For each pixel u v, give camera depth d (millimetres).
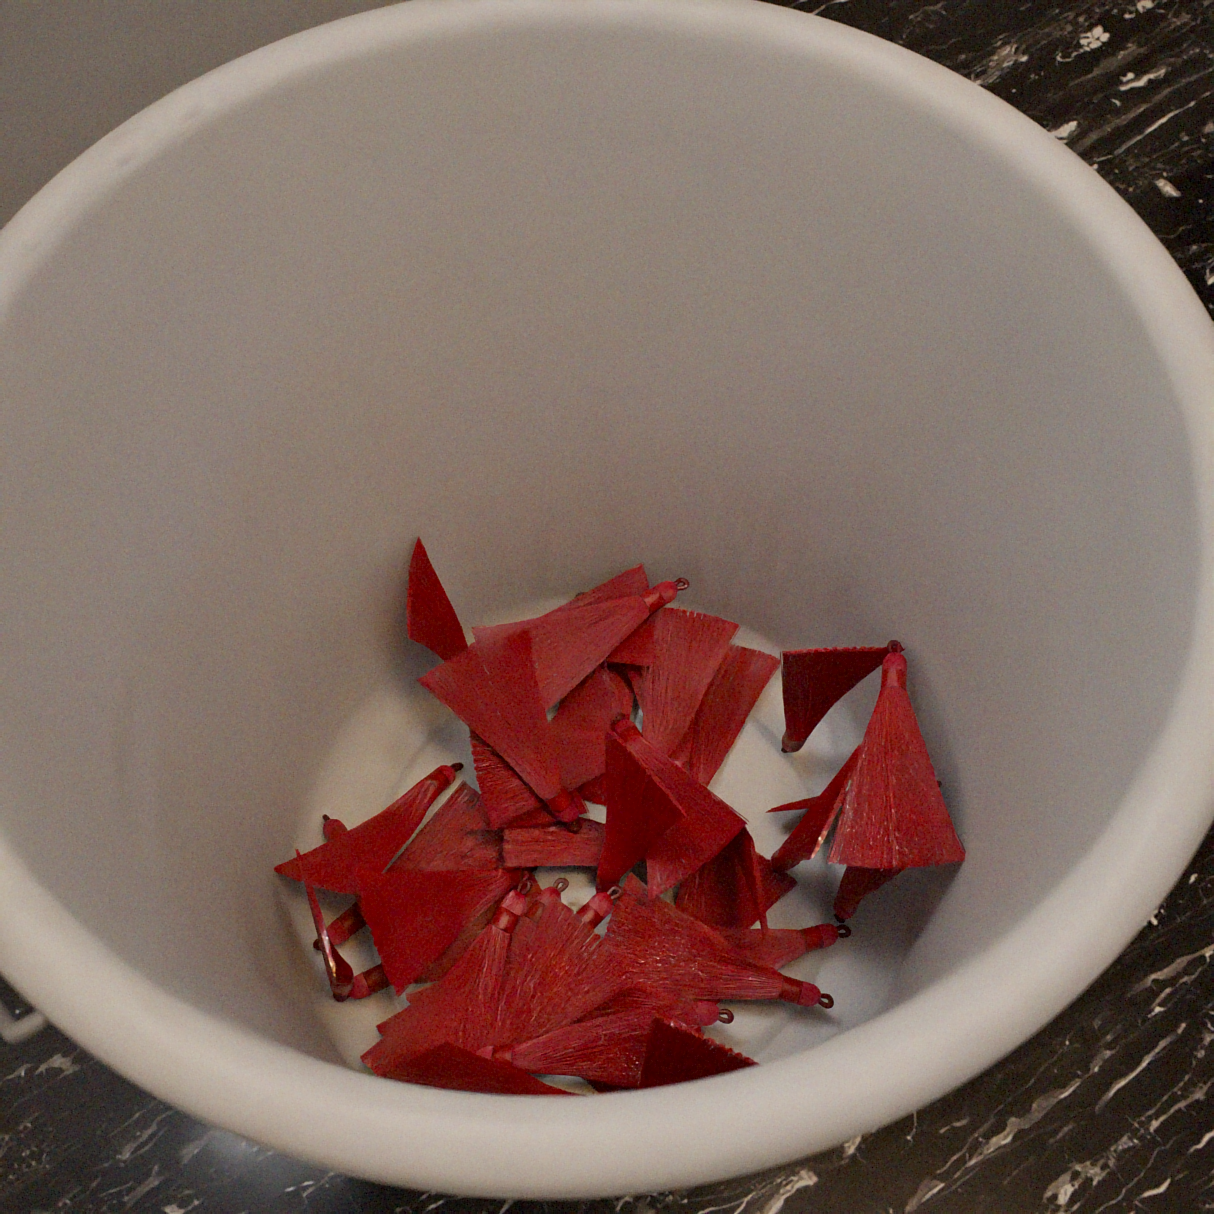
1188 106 762
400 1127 266
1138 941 560
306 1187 525
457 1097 271
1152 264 355
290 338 453
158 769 446
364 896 509
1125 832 290
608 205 452
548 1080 534
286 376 462
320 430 487
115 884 359
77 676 397
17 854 297
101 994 278
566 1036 506
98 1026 276
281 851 556
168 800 449
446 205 446
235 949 461
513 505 565
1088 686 380
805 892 565
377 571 555
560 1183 264
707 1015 521
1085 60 779
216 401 444
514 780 558
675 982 533
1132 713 332
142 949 319
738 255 457
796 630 589
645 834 524
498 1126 266
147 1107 539
